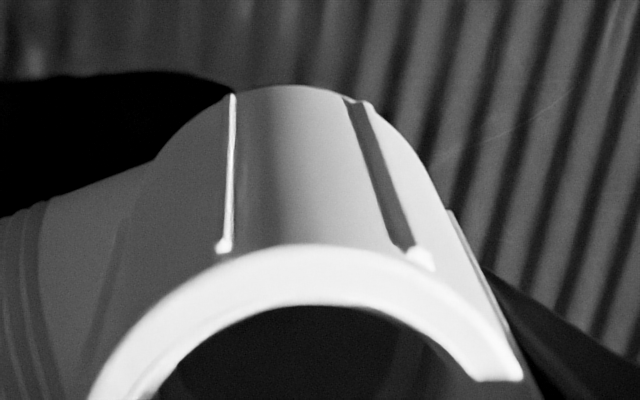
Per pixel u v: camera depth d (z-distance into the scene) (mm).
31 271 106
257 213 81
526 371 85
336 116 105
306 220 79
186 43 125
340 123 103
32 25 123
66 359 102
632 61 130
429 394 102
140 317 75
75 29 124
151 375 76
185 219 86
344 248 75
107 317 85
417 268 76
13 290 105
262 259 74
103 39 124
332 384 119
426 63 128
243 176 89
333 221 79
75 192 114
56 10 123
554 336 91
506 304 99
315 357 124
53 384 102
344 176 89
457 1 126
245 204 83
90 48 125
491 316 82
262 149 94
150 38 125
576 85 130
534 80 130
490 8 127
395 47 127
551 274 138
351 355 121
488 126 131
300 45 126
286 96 109
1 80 126
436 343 80
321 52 127
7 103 127
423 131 131
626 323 141
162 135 129
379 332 117
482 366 78
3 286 105
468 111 130
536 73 129
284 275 74
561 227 136
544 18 127
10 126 128
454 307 76
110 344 77
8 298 104
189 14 124
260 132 99
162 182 101
